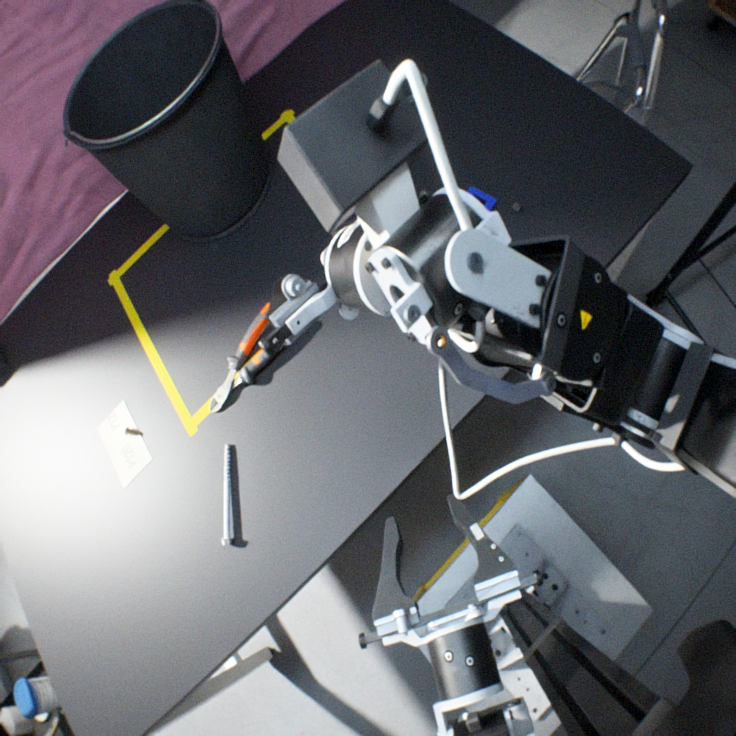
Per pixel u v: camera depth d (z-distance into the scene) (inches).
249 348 27.93
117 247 33.88
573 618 28.51
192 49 28.49
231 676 39.12
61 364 31.47
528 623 22.05
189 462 26.97
